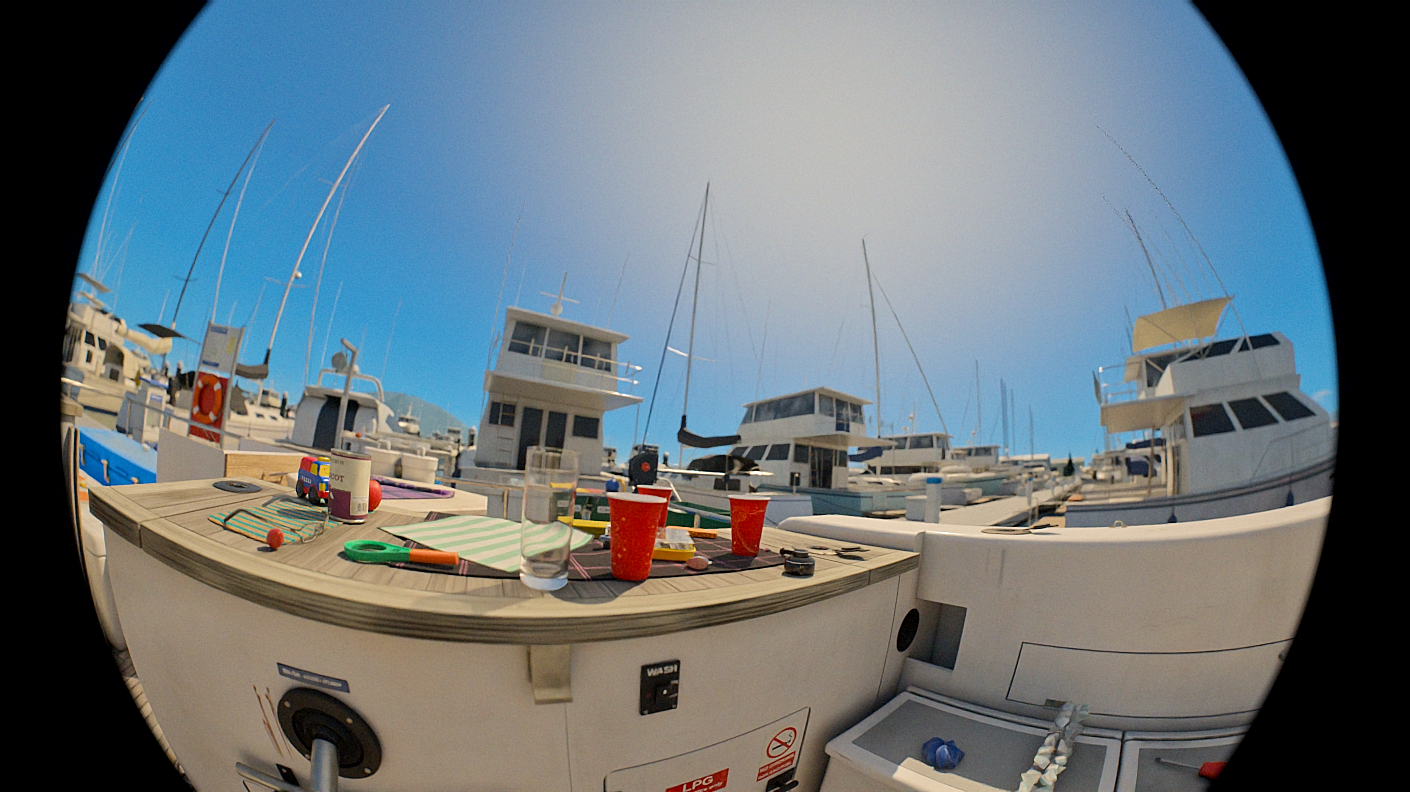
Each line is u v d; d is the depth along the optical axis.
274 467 0.744
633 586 0.428
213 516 0.168
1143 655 0.216
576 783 0.283
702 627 0.380
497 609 0.285
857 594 0.569
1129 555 0.317
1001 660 0.471
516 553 0.475
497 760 0.247
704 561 0.530
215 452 0.452
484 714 0.257
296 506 0.357
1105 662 0.281
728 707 0.408
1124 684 0.223
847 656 0.546
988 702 0.452
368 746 0.165
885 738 0.440
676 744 0.360
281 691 0.131
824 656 0.514
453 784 0.208
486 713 0.259
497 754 0.249
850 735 0.470
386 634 0.212
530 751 0.269
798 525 0.990
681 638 0.389
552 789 0.266
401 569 0.308
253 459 0.618
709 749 0.384
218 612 0.108
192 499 0.162
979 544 0.597
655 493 0.764
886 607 0.619
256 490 0.331
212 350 1.774
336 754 0.129
